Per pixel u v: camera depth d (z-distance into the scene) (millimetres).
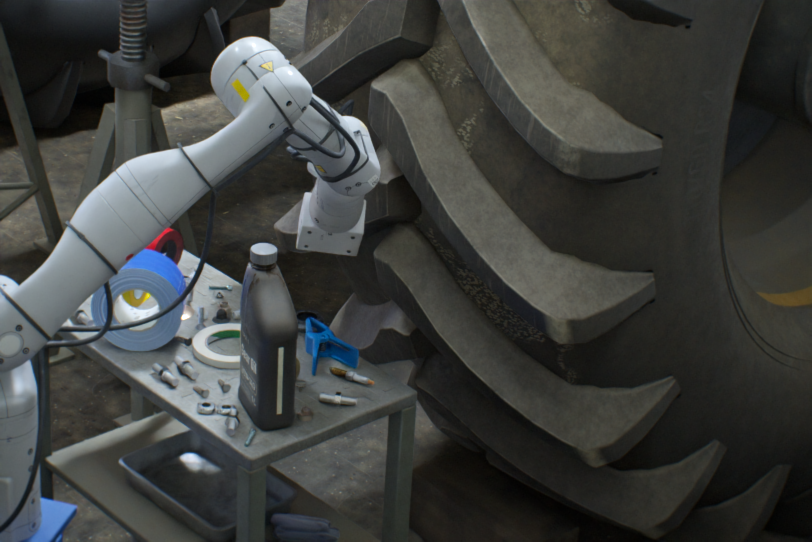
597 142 2646
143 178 2328
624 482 3083
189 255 3256
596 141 2646
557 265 2769
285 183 4755
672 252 2829
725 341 3006
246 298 2743
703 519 3261
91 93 5090
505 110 2670
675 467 3078
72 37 4838
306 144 2519
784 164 3672
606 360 2875
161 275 2907
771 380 3145
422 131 2810
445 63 2809
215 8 5139
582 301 2754
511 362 2927
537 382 2922
